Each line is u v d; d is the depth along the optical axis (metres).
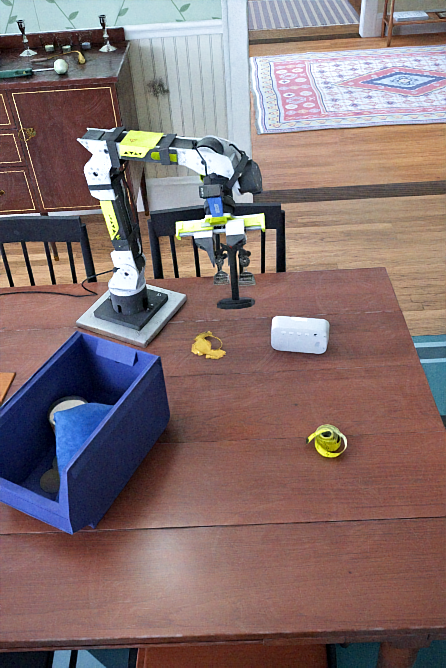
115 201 1.359
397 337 1.483
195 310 1.609
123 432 1.141
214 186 1.183
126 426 1.145
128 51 2.841
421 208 3.356
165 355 1.485
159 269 1.836
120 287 1.520
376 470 1.199
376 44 5.517
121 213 1.389
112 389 1.347
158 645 1.112
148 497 1.185
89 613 1.021
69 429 1.154
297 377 1.402
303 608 1.006
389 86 4.706
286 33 5.933
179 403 1.364
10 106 2.628
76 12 2.850
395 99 4.506
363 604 1.005
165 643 1.111
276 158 3.922
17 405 1.139
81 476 1.045
